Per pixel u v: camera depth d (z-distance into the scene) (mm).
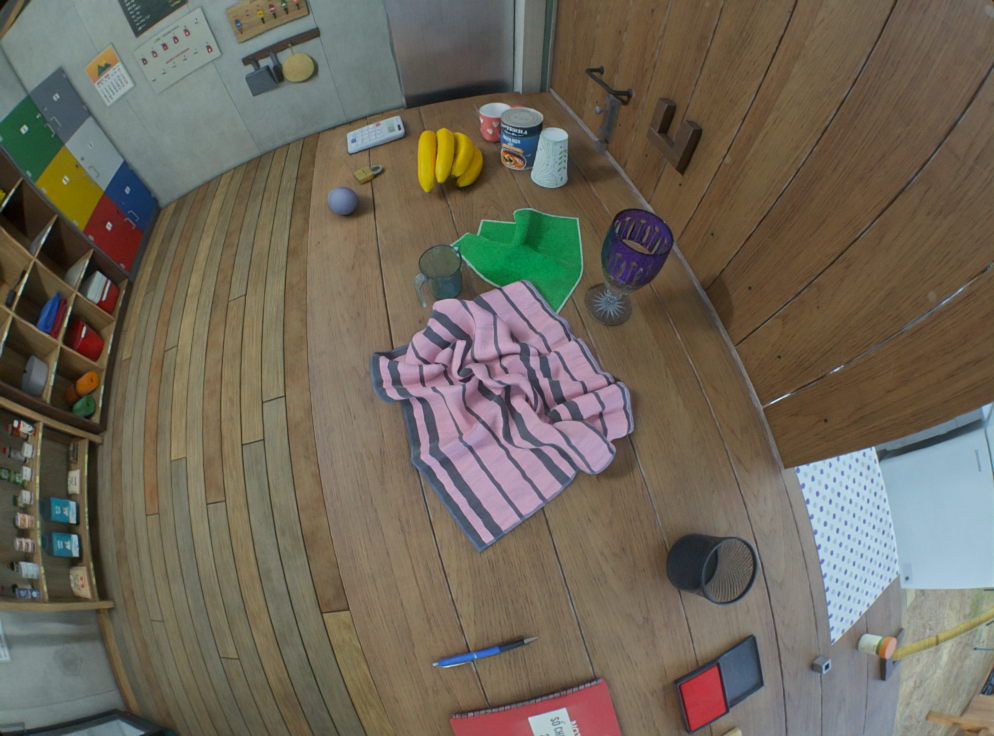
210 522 1255
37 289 918
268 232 1900
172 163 1875
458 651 376
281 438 1420
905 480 1045
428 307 563
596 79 559
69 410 1187
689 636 371
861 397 288
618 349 534
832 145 228
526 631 387
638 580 408
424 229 627
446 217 638
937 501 800
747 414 491
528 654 374
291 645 1072
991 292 93
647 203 658
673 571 391
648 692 341
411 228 629
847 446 316
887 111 139
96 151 1161
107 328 1559
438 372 496
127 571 1086
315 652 1071
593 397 472
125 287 1704
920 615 835
